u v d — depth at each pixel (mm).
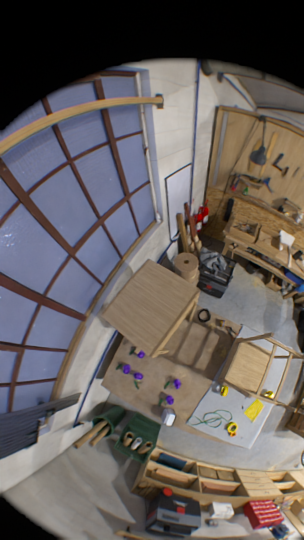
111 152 449
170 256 2089
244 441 1112
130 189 800
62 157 261
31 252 424
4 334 387
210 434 1160
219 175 1499
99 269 997
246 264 2747
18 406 475
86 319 1056
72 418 1111
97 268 970
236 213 2011
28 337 560
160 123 422
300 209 1245
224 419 1202
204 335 1459
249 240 1779
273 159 893
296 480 982
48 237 479
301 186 994
